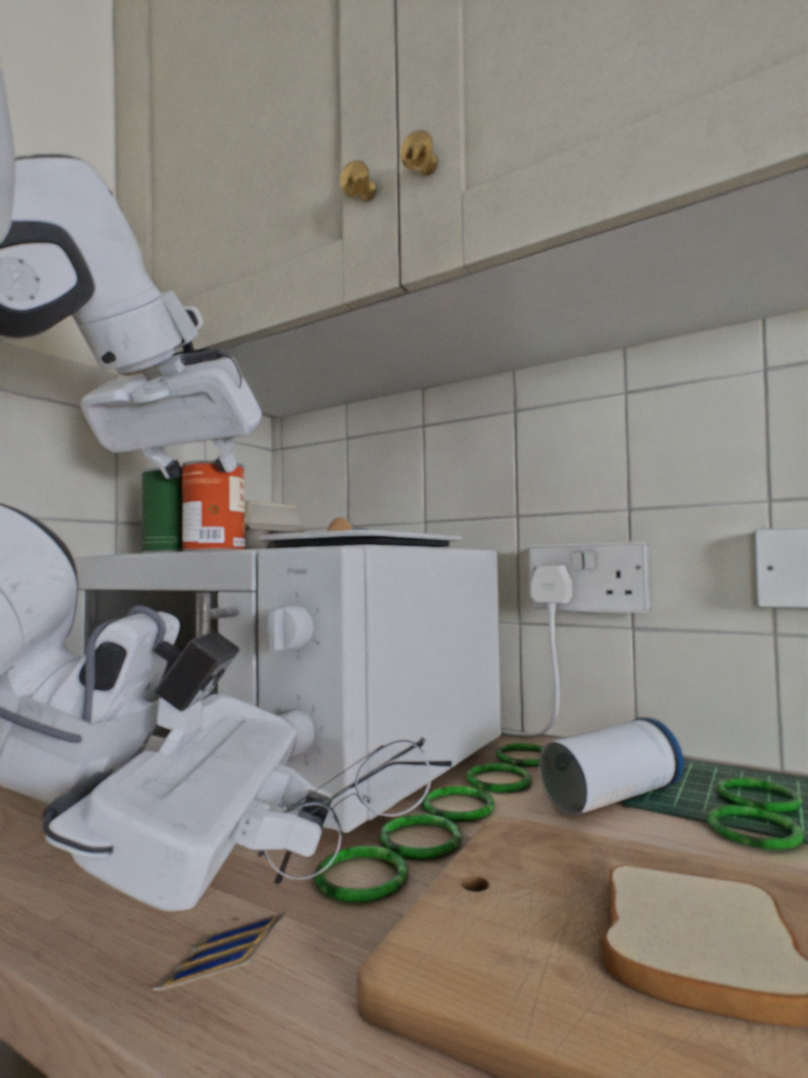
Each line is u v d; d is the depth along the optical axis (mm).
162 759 360
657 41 478
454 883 406
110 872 294
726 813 548
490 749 759
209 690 403
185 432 659
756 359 693
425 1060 288
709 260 556
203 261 767
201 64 776
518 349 773
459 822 547
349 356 788
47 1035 333
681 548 729
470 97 566
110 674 361
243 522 732
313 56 673
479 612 728
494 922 362
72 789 325
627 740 579
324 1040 301
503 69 548
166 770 355
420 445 933
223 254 747
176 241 797
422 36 587
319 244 662
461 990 306
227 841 354
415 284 591
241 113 734
